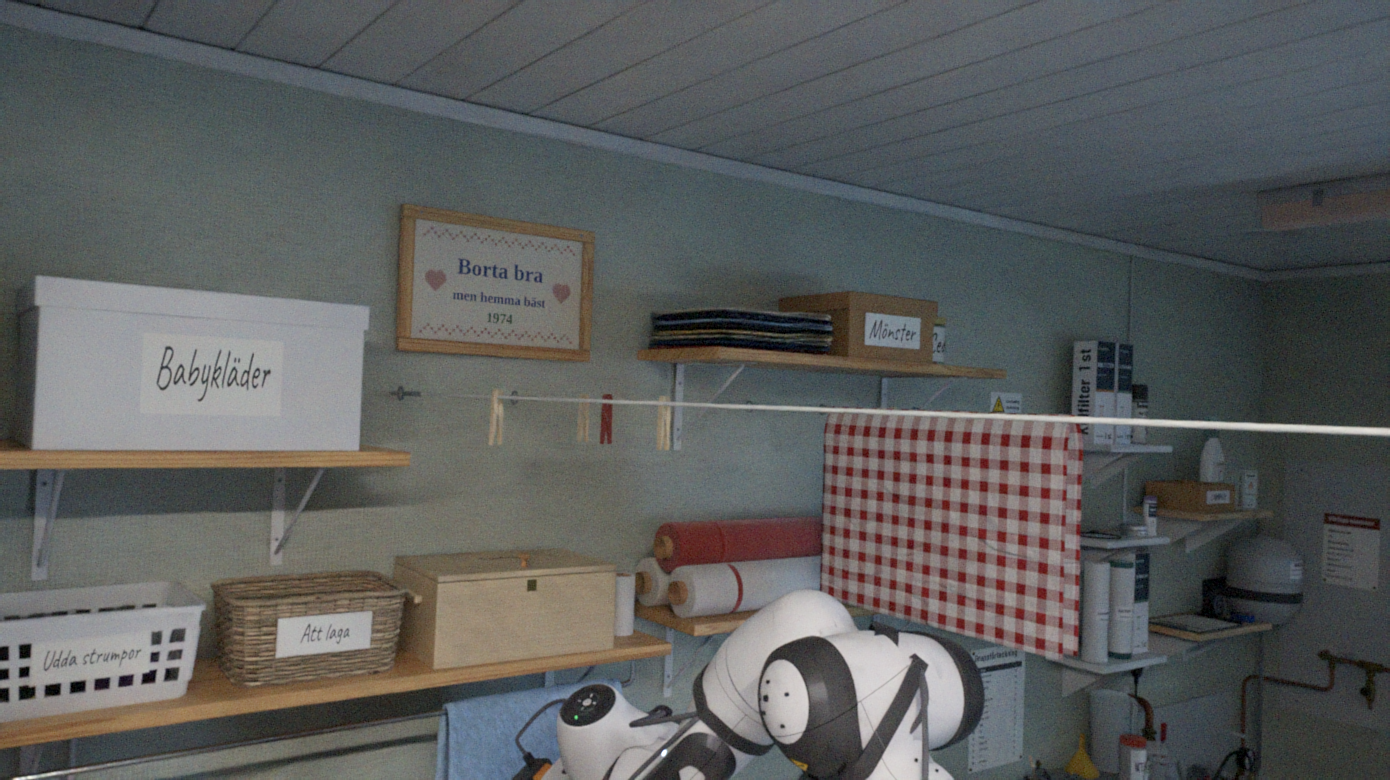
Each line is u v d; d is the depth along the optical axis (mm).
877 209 2350
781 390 2190
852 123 1810
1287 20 1295
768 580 1914
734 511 2120
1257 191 2236
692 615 1834
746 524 1978
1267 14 1279
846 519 1820
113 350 1237
